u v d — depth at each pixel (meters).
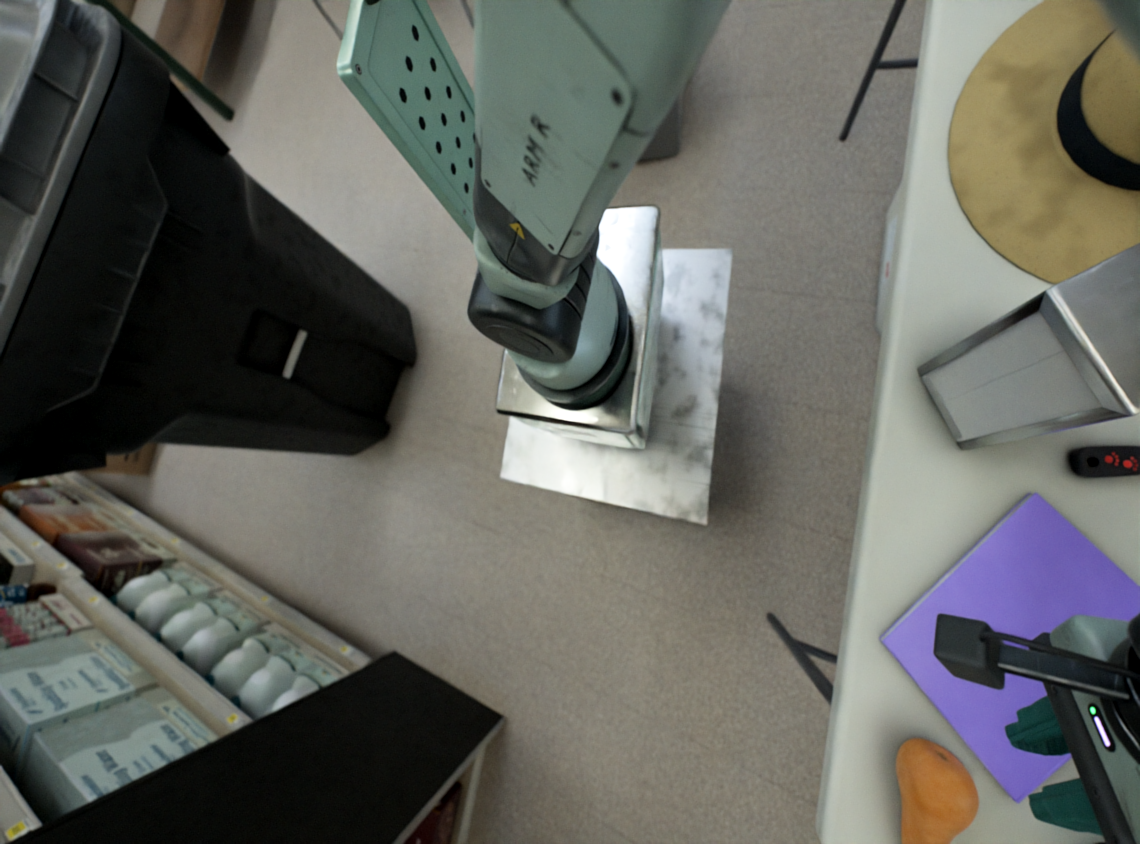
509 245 0.246
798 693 1.101
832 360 1.191
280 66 2.395
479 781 1.362
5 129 0.635
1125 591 0.411
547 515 1.419
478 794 1.357
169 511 2.132
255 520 1.906
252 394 1.138
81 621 1.359
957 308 0.502
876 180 1.222
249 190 1.047
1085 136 0.450
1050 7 0.511
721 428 1.267
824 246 1.244
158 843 0.719
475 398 1.592
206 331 0.989
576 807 1.248
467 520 1.524
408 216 1.861
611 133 0.125
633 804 1.196
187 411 1.011
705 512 0.653
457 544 1.523
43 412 0.759
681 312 0.715
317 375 1.357
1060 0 0.509
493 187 0.205
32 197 0.694
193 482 2.101
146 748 1.012
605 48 0.105
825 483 1.152
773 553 1.170
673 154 1.434
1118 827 0.200
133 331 0.868
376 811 0.901
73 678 1.140
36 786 0.932
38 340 0.726
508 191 0.198
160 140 0.812
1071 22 0.497
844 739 0.479
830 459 1.156
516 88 0.138
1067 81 0.482
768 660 1.135
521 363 0.439
